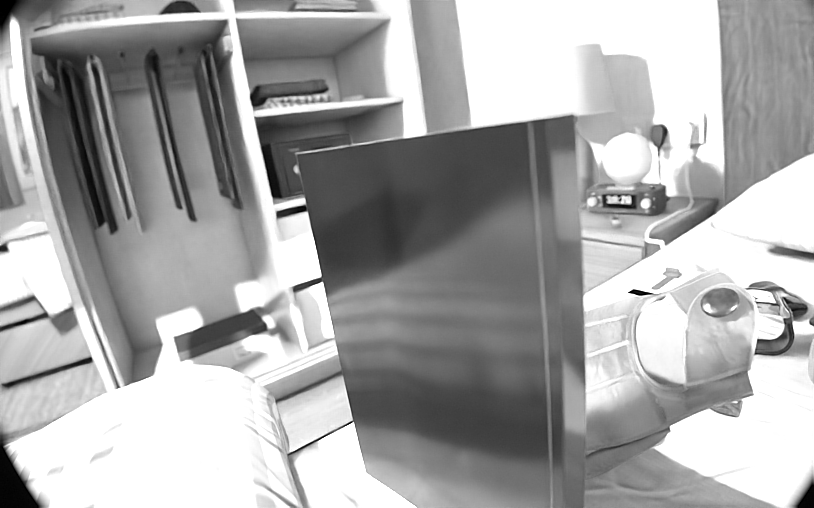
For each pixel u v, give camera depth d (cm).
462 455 18.1
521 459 15.6
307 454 28.7
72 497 14.2
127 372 133.2
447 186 14.4
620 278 50.7
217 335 137.5
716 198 94.3
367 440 24.4
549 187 11.7
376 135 175.3
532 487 15.6
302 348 140.3
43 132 88.6
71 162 134.1
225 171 129.3
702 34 86.8
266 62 174.3
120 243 151.0
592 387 20.4
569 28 115.1
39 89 102.4
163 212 158.9
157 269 159.9
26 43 82.5
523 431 15.1
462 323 15.8
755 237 45.9
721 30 77.7
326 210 20.4
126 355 141.4
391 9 143.3
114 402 21.6
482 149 12.9
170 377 26.2
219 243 172.9
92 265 128.5
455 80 161.3
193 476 16.8
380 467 24.4
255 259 171.5
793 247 43.1
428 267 16.3
